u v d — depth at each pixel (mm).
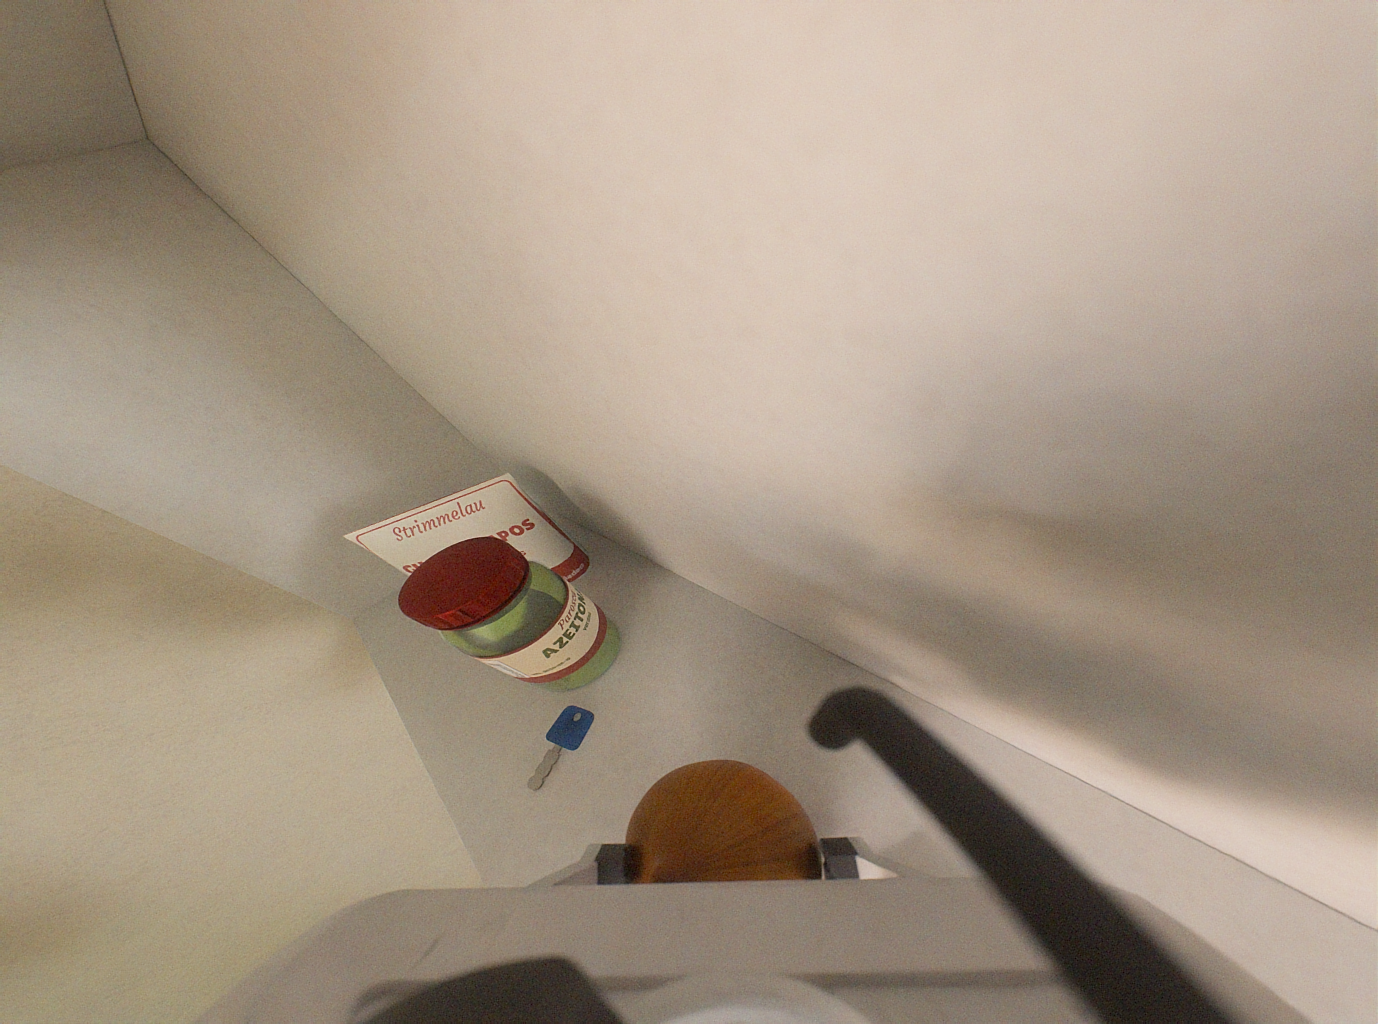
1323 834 115
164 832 411
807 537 156
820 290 76
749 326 93
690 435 148
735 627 291
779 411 109
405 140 112
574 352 150
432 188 122
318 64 109
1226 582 75
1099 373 61
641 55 64
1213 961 91
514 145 92
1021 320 62
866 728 50
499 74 80
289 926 533
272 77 126
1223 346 51
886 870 142
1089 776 177
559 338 148
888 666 217
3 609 299
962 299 64
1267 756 104
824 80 54
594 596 352
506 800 247
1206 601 80
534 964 51
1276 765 104
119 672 349
